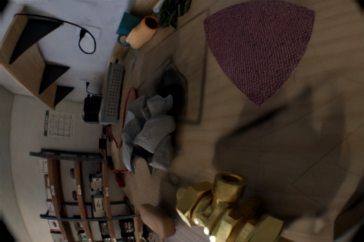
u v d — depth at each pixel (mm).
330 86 61
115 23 451
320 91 68
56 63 651
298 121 82
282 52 92
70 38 471
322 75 66
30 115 1192
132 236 1545
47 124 1363
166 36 277
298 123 82
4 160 706
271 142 98
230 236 69
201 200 106
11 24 142
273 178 91
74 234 1254
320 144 66
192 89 187
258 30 110
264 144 103
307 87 77
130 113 286
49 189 984
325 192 54
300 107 81
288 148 86
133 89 399
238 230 71
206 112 162
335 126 57
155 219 169
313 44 69
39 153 954
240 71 127
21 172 965
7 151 817
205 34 173
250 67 118
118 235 1695
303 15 70
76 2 291
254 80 114
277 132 95
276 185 88
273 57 99
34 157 1167
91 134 1769
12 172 844
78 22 391
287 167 84
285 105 91
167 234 150
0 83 601
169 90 235
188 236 158
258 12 108
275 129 97
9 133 911
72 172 1251
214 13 161
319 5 55
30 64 399
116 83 562
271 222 64
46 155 1008
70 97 1447
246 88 121
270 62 102
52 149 1367
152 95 293
